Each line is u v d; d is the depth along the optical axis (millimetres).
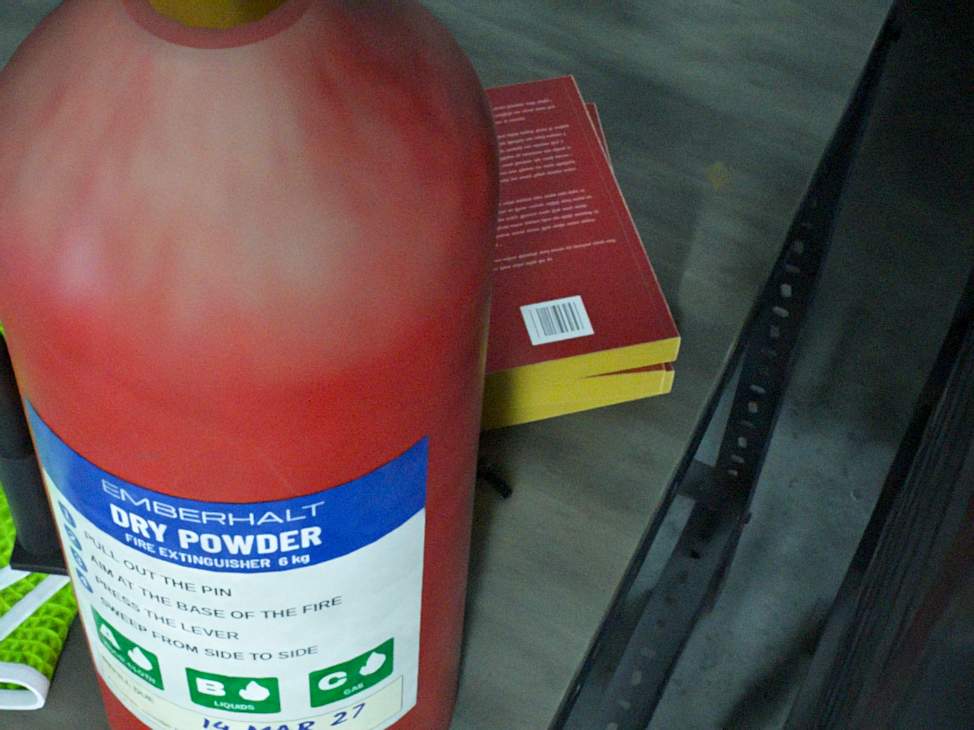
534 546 875
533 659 842
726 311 953
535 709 828
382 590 633
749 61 1055
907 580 663
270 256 494
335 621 634
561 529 880
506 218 918
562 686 834
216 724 695
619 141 1021
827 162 1060
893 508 1415
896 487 1445
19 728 826
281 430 533
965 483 563
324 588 613
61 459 589
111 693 745
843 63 1054
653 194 998
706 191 999
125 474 565
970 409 705
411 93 511
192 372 509
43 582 855
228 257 493
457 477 627
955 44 2129
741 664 1678
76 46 503
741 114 1032
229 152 486
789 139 1020
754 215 989
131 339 506
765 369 1865
